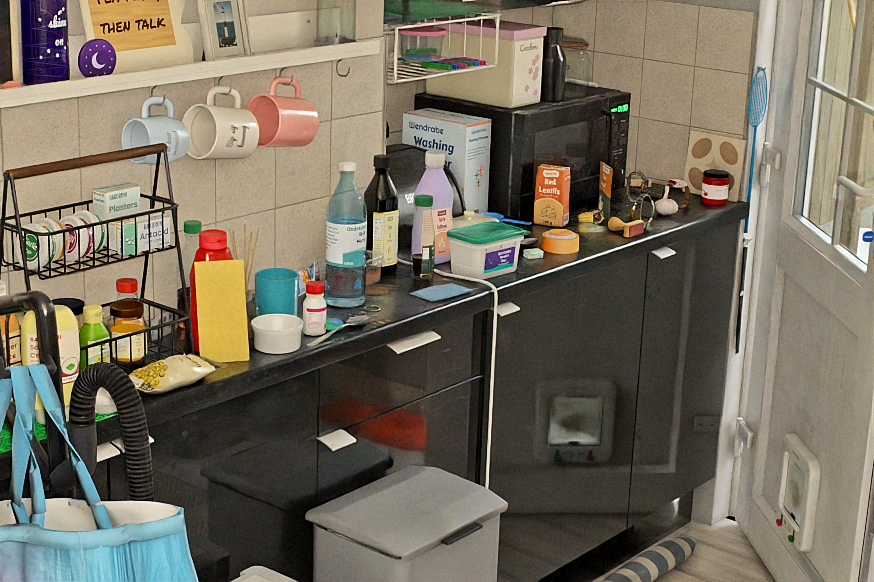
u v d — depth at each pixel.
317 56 2.873
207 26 2.699
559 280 3.311
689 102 3.969
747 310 4.090
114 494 2.478
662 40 3.982
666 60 3.987
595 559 3.859
